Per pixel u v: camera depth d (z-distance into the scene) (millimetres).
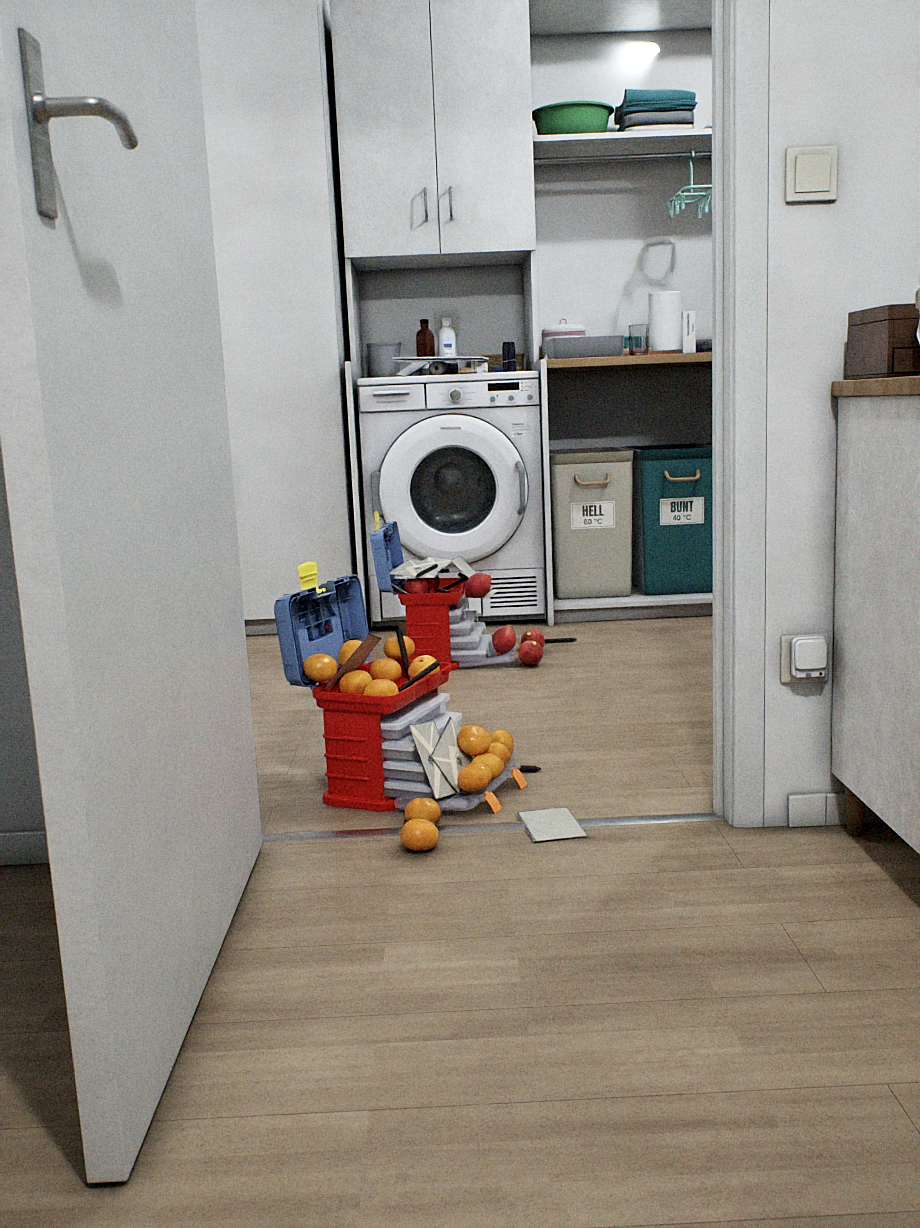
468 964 1514
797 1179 1074
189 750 1441
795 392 1813
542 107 3788
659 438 4283
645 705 2745
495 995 1432
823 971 1455
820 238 1770
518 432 3674
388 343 4013
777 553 1861
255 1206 1070
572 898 1700
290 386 3637
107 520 1135
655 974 1466
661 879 1753
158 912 1258
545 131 3837
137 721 1209
